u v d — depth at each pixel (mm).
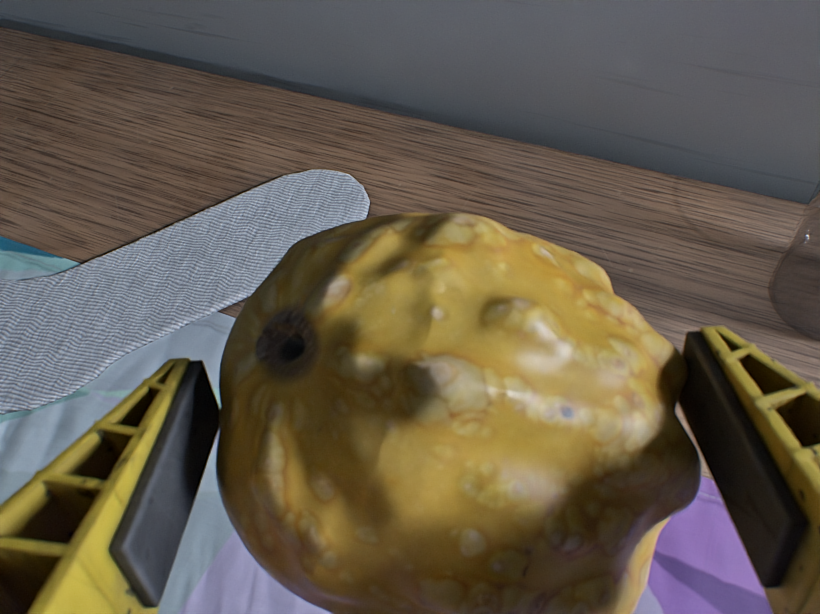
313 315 82
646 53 335
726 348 86
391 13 379
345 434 76
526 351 76
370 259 84
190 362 95
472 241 83
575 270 95
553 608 81
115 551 70
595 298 88
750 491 74
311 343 83
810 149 341
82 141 431
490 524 75
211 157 411
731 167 370
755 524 73
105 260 367
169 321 340
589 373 78
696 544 259
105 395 323
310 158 402
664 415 81
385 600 82
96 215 393
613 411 77
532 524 75
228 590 267
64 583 63
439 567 77
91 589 67
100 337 339
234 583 268
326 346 81
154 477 78
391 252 84
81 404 322
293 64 445
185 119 433
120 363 332
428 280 79
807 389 77
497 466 75
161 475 80
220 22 441
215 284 351
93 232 385
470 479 74
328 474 77
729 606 246
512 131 414
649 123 368
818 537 64
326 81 445
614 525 79
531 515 75
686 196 357
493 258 83
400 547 78
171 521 82
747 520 75
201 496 290
